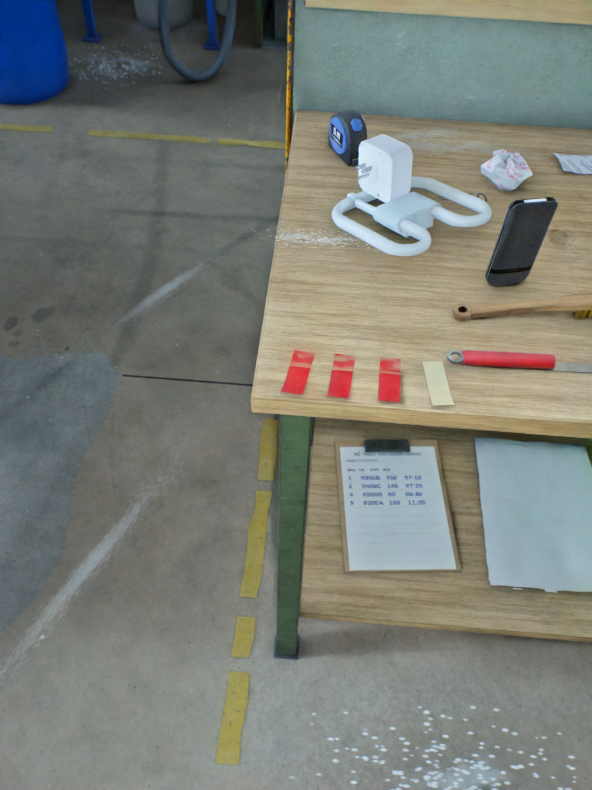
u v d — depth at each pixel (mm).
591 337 883
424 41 1122
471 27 1101
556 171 1120
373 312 901
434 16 1093
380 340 869
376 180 1004
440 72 1156
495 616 1360
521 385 829
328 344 862
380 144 981
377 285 934
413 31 1112
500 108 1194
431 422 816
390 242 921
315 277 941
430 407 803
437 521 1485
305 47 1143
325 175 1094
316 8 1097
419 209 977
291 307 902
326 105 1213
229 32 3021
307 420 879
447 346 866
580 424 799
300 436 904
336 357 848
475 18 1091
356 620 1359
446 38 1116
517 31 1100
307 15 1106
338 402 805
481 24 1096
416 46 1128
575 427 804
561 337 882
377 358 850
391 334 876
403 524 1478
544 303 889
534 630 1345
